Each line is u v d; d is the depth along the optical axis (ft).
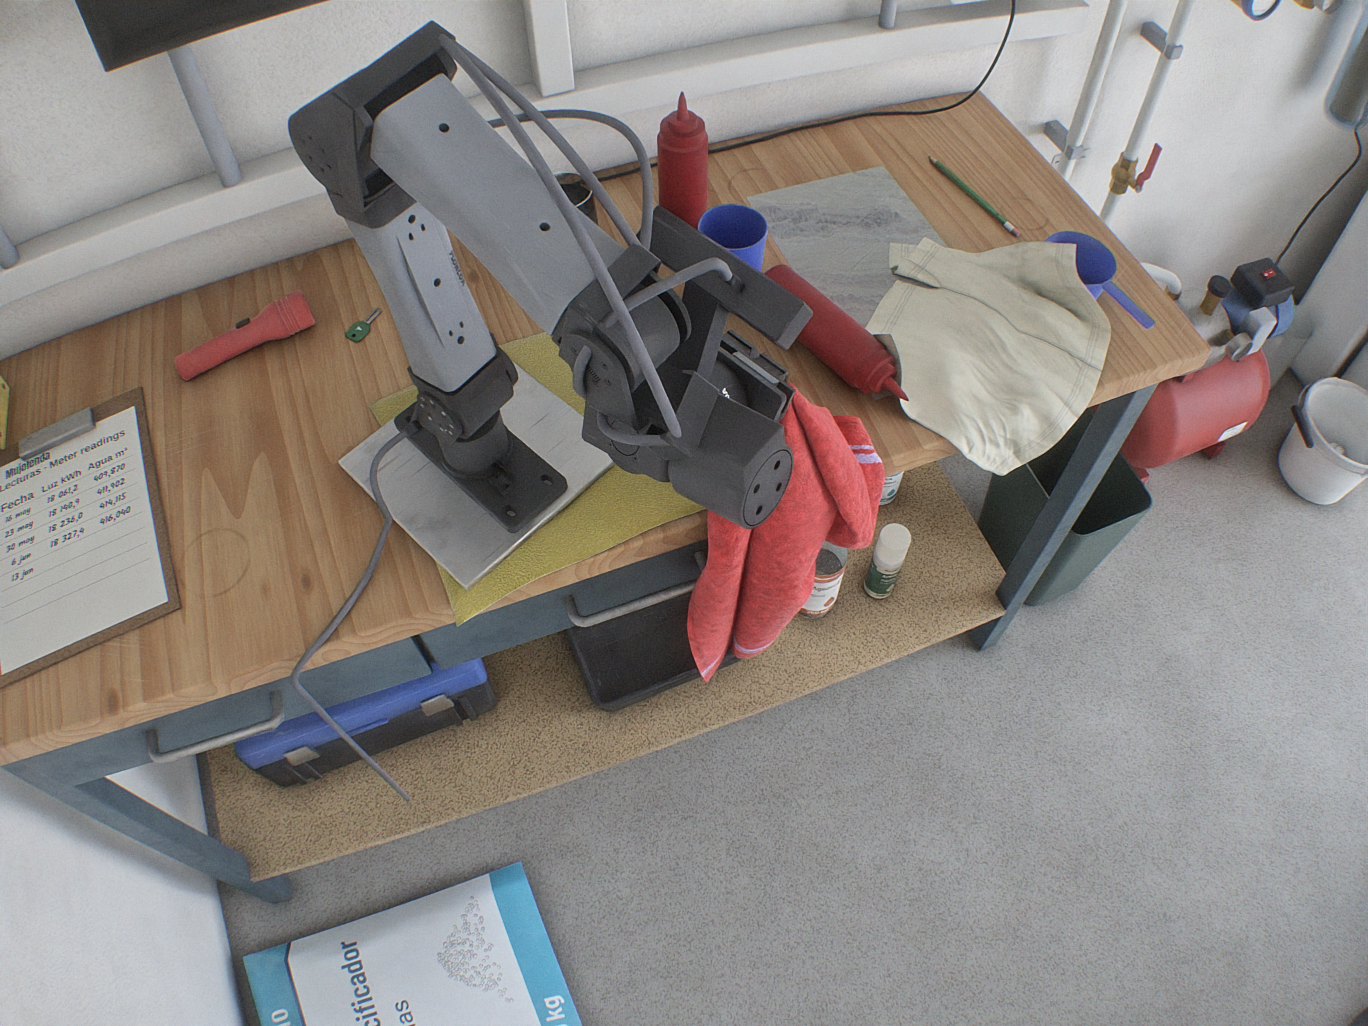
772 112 3.975
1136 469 6.359
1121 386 3.305
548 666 5.121
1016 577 5.062
